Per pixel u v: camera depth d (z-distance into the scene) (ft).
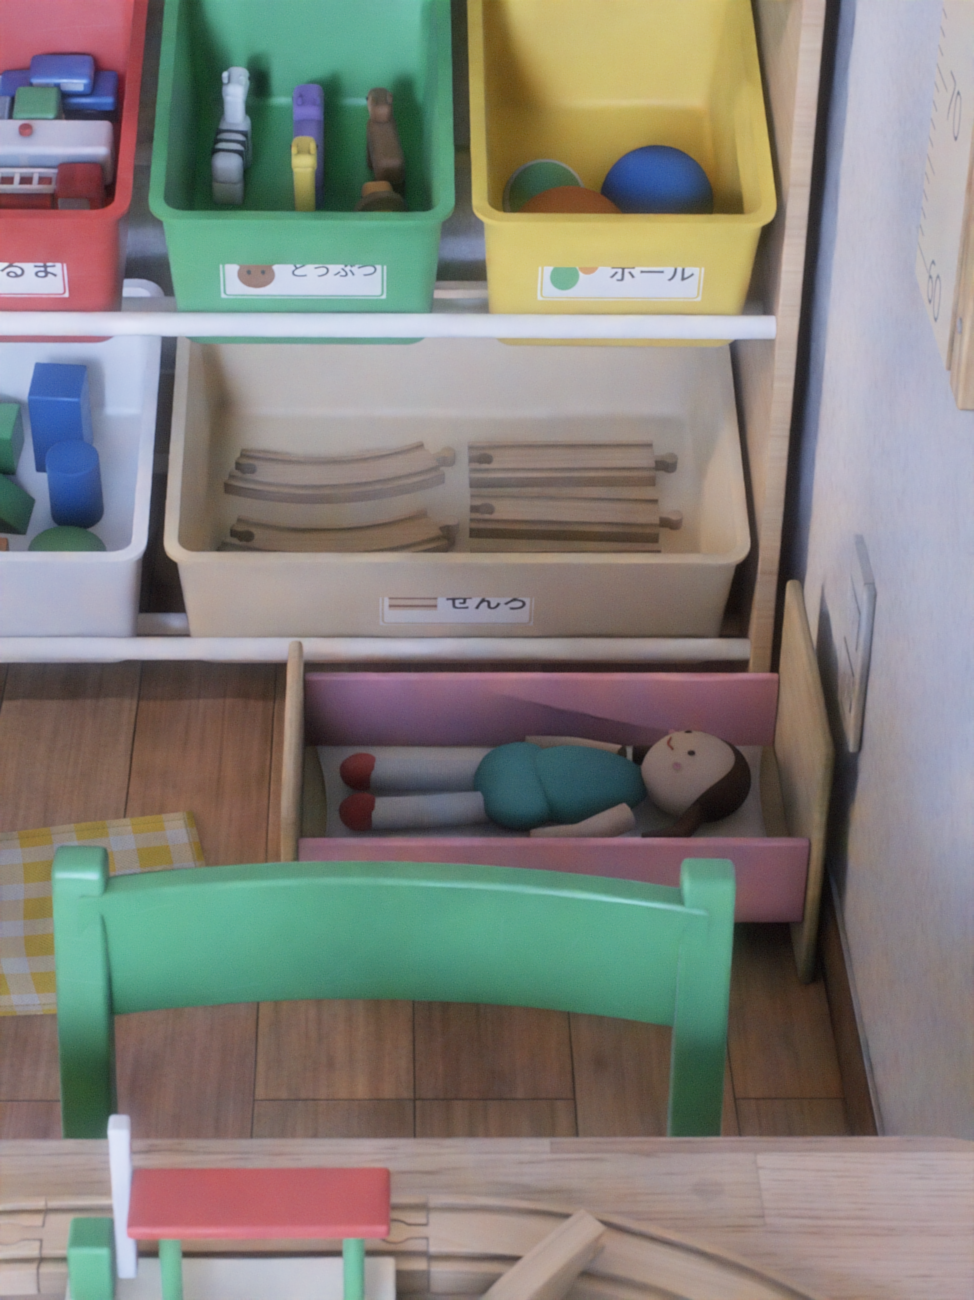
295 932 4.711
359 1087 6.766
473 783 7.210
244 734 7.857
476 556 7.500
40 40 7.783
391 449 8.274
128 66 7.340
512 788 7.089
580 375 8.355
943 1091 5.725
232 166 7.551
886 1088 6.373
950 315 5.308
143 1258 3.996
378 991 4.781
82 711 7.926
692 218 7.022
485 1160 4.204
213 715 7.923
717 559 7.515
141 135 8.212
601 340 7.327
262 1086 6.762
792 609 7.206
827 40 7.246
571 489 8.249
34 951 7.120
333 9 7.742
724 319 7.237
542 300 7.221
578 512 8.134
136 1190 3.766
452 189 7.068
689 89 7.926
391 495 8.205
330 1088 6.761
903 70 6.184
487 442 8.302
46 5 7.715
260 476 8.193
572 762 7.142
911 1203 4.152
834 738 7.115
